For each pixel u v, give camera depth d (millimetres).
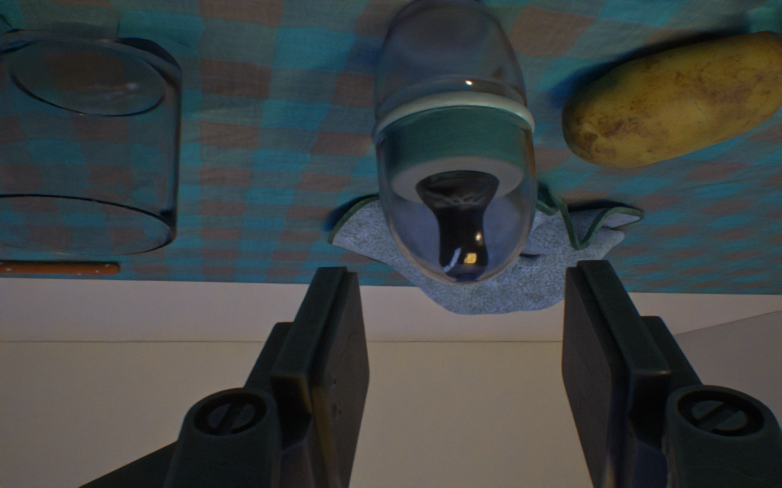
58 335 1000
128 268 629
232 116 341
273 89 316
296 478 89
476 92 223
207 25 266
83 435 1016
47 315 845
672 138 290
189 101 325
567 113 313
